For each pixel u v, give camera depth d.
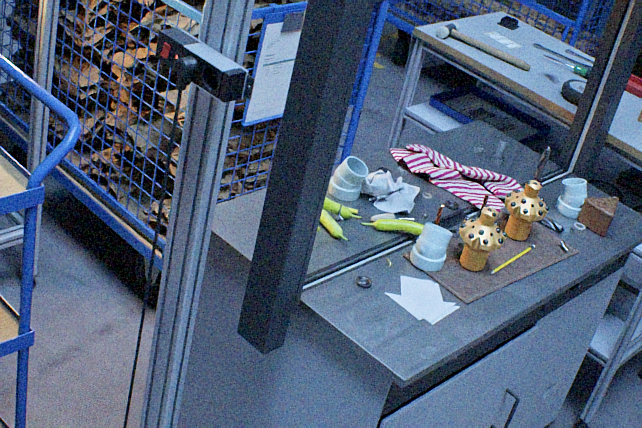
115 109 3.173
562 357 2.547
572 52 3.125
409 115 3.134
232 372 2.135
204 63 1.639
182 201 1.849
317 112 1.622
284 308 1.848
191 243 1.863
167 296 1.963
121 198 2.996
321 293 1.921
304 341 1.944
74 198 3.451
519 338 2.184
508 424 2.320
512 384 2.312
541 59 3.017
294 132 1.670
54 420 2.551
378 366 1.789
